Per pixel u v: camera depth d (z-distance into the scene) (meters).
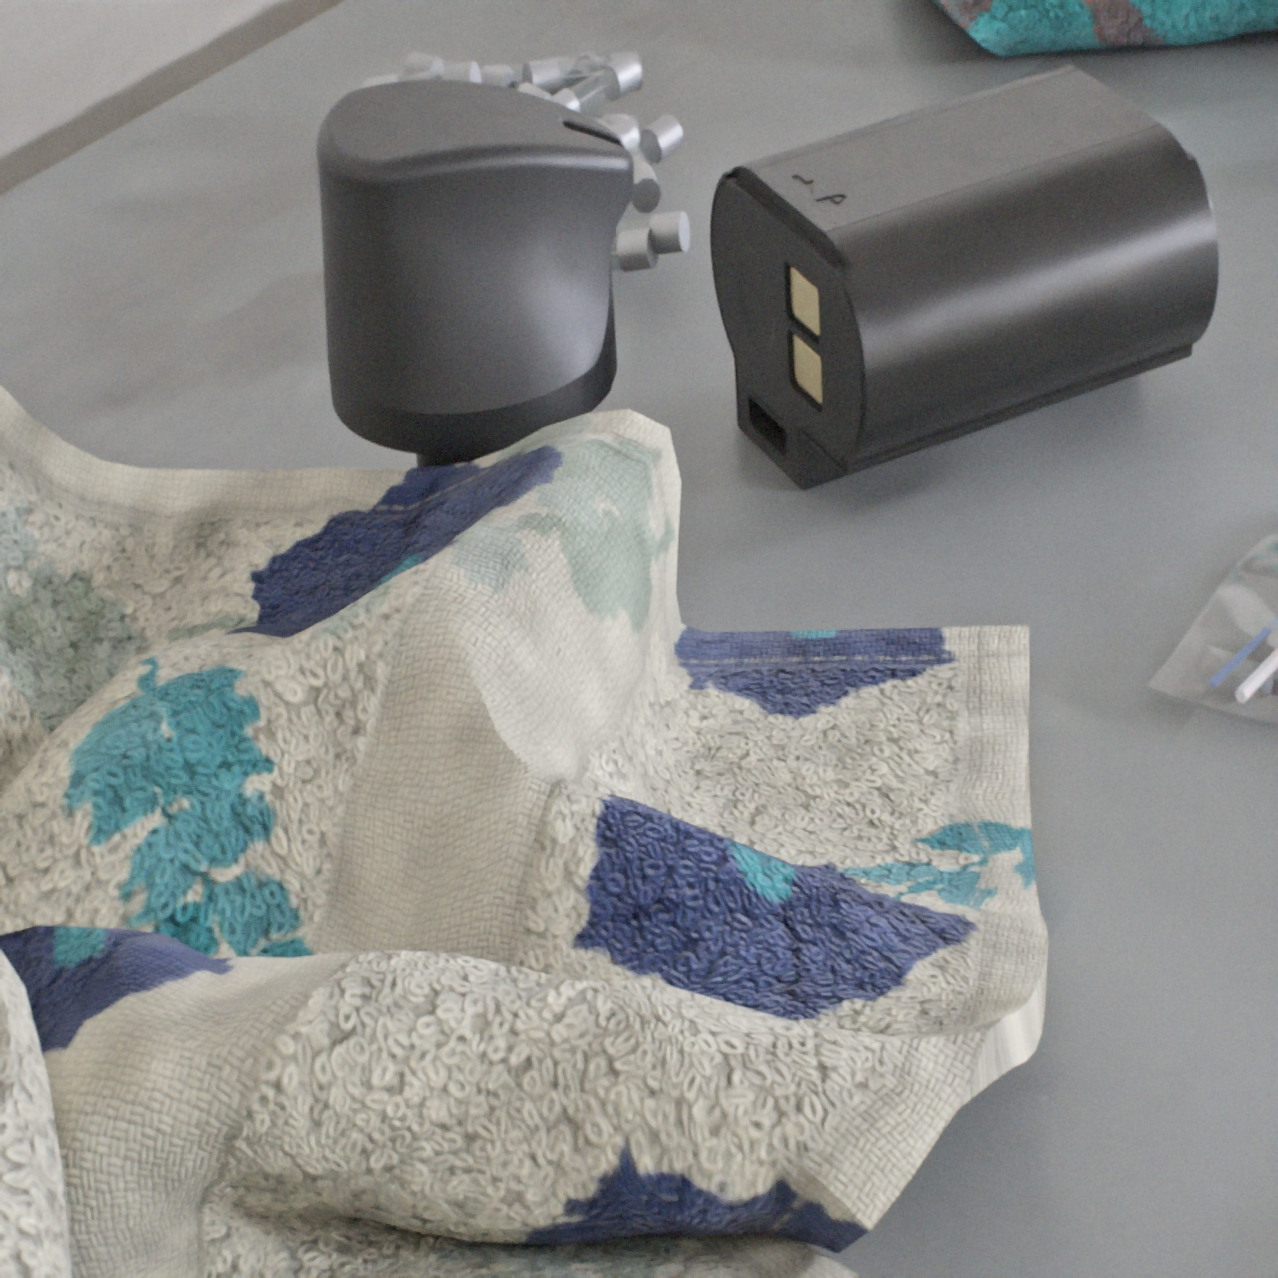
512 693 0.387
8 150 0.619
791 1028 0.332
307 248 0.558
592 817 0.374
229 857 0.384
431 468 0.447
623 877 0.369
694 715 0.424
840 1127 0.325
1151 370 0.498
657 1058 0.326
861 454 0.459
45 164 0.627
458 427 0.444
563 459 0.423
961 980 0.362
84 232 0.571
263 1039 0.326
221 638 0.409
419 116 0.448
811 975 0.361
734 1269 0.332
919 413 0.458
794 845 0.398
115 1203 0.329
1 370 0.531
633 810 0.375
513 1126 0.327
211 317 0.540
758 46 0.611
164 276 0.554
